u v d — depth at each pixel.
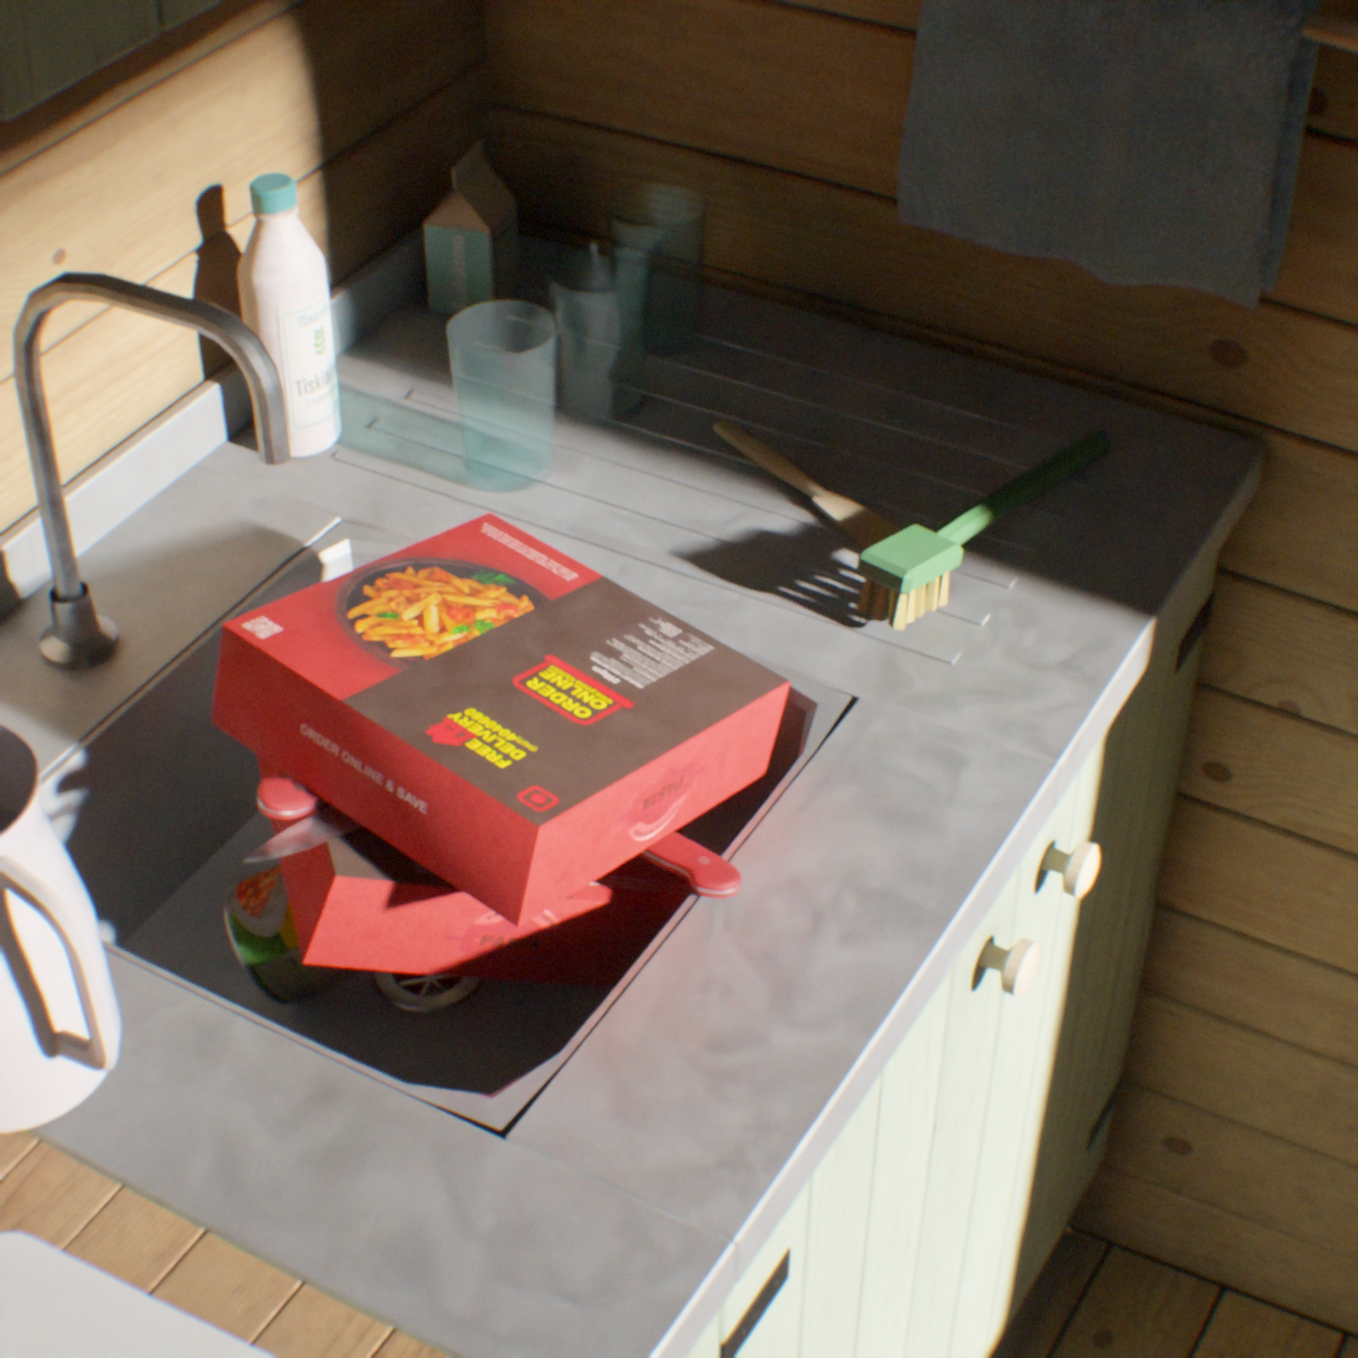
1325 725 1.604
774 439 1.492
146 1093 1.054
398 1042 1.279
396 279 1.614
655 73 1.580
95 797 1.274
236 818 1.406
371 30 1.509
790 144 1.558
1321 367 1.442
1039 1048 1.543
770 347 1.581
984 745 1.250
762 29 1.515
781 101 1.541
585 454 1.479
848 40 1.486
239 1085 1.059
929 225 1.428
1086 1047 1.704
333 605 1.185
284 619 1.164
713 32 1.536
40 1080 1.016
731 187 1.604
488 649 1.180
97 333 1.362
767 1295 1.131
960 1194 1.472
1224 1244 1.965
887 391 1.539
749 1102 1.052
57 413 1.353
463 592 1.224
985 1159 1.506
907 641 1.321
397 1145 1.031
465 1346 0.943
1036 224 1.383
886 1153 1.256
